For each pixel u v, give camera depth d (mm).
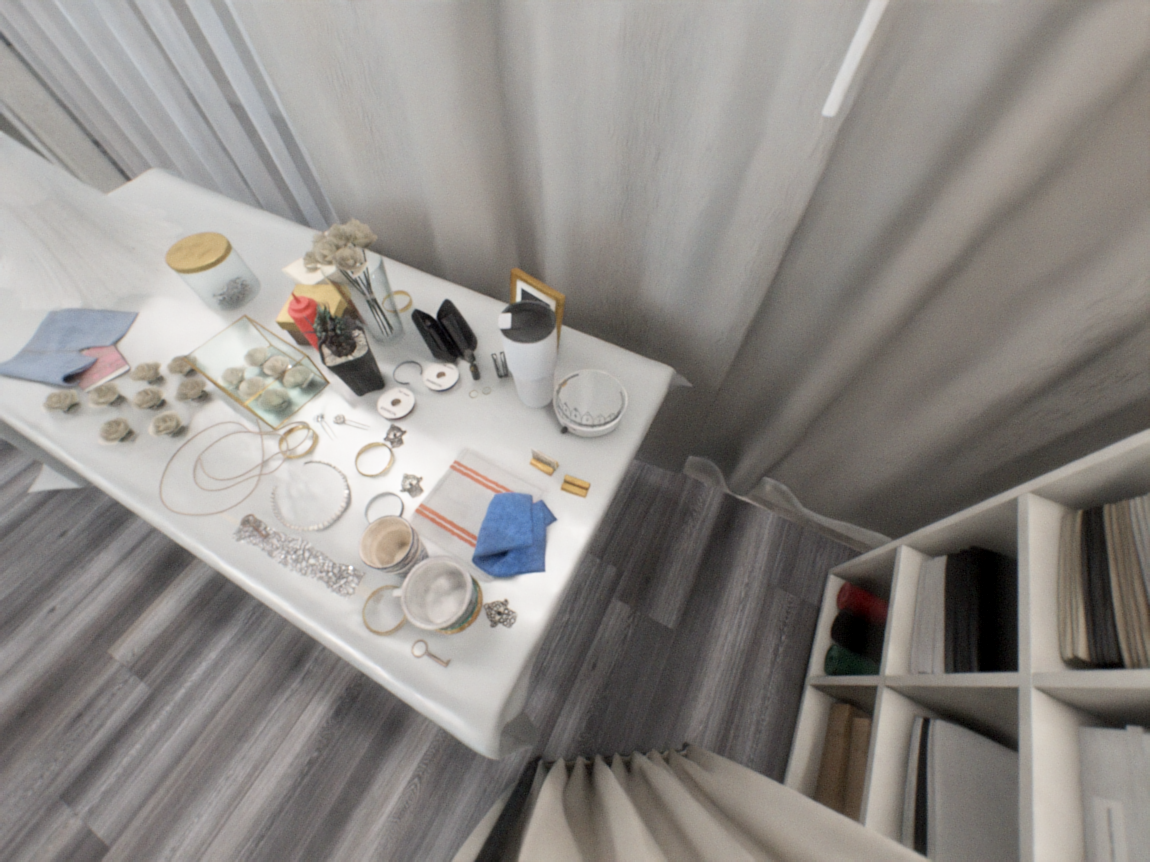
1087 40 486
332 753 1204
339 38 904
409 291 1067
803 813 492
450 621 587
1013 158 579
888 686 934
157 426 835
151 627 1374
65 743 1220
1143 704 539
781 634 1348
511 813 676
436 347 897
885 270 786
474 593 656
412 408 882
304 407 892
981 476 1091
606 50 647
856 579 1349
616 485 801
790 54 579
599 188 830
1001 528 896
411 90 840
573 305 1121
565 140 785
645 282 998
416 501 784
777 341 1082
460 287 1067
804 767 1146
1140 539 623
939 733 827
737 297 895
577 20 643
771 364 1149
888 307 806
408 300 1052
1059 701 628
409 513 772
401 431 858
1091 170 623
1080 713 620
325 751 1206
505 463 822
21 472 1660
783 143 653
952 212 659
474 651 658
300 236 1177
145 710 1259
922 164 683
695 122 682
